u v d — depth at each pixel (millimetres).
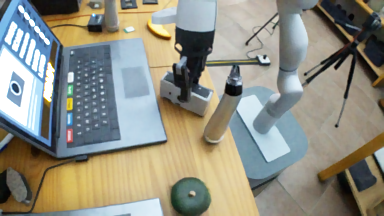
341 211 1147
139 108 478
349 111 1661
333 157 1371
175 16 385
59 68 495
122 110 469
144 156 435
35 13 428
